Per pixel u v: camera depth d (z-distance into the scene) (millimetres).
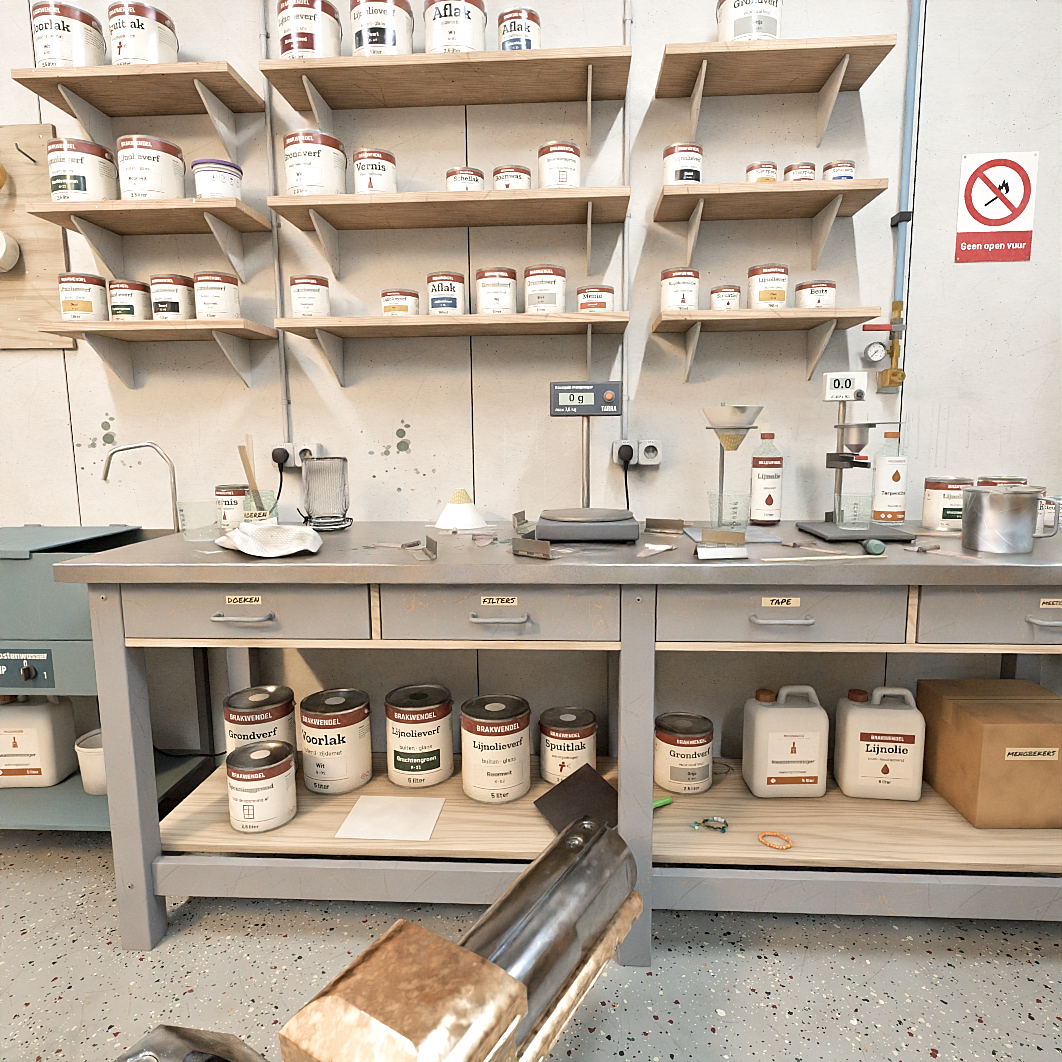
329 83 1820
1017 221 1910
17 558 1713
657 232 1967
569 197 1750
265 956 1580
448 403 2063
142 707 1567
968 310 1950
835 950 1582
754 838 1634
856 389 1759
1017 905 1497
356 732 1860
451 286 1852
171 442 2124
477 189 1834
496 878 1555
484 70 1761
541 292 1832
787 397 2008
